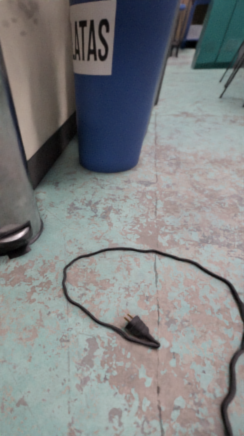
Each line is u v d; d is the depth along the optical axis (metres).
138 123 0.740
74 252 0.564
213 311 0.433
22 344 0.401
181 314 0.431
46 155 0.850
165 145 1.056
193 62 2.938
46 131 0.818
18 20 0.533
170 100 1.708
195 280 0.487
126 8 0.511
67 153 1.032
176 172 0.855
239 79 2.242
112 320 0.428
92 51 0.591
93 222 0.650
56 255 0.559
